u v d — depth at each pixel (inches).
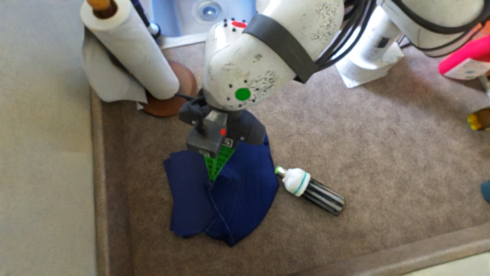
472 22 10.87
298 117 25.99
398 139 25.49
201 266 21.85
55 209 15.58
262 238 22.59
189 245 22.32
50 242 14.69
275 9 8.97
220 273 21.72
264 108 26.21
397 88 27.15
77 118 19.69
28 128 14.84
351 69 25.63
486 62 24.00
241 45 9.52
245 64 9.65
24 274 12.70
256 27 9.07
